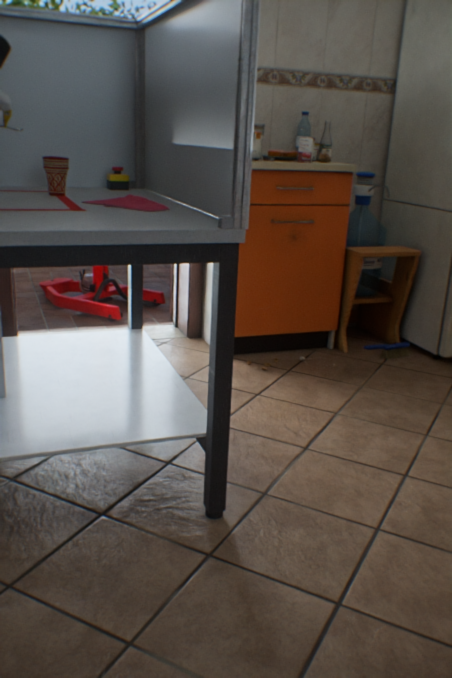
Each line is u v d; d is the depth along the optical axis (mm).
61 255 1350
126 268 4748
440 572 1532
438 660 1270
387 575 1513
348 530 1680
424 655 1281
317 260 2927
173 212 1709
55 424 1673
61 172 1949
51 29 2136
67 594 1403
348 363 2940
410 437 2228
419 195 3032
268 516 1726
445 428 2312
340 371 2834
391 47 3096
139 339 2386
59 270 4580
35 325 3290
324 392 2590
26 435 1606
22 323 3313
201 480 1890
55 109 2216
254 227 2768
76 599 1390
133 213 1650
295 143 3080
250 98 1373
